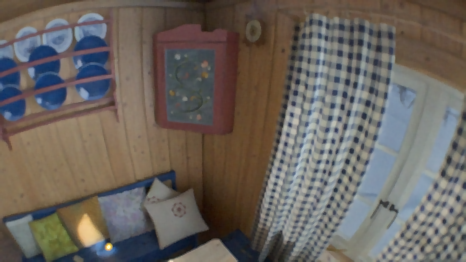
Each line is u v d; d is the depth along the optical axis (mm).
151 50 1172
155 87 1265
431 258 255
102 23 836
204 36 1031
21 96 627
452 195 224
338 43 495
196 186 1928
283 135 813
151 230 1407
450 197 230
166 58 1115
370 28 401
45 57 691
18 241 654
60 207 1002
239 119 1250
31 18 532
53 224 908
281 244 965
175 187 1673
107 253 1101
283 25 800
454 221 191
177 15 1176
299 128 680
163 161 1568
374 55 431
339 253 779
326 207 696
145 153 1432
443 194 248
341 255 764
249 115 1159
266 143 1085
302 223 840
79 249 1040
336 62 522
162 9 1094
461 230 157
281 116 890
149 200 1414
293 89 718
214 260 950
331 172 597
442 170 261
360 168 522
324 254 793
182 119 1276
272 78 950
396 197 529
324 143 641
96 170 1199
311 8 547
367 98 491
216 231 1952
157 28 1132
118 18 939
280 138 918
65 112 928
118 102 1139
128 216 1278
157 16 1094
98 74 967
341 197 617
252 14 883
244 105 1178
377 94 428
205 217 2124
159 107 1267
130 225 1276
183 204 1448
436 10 213
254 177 1239
